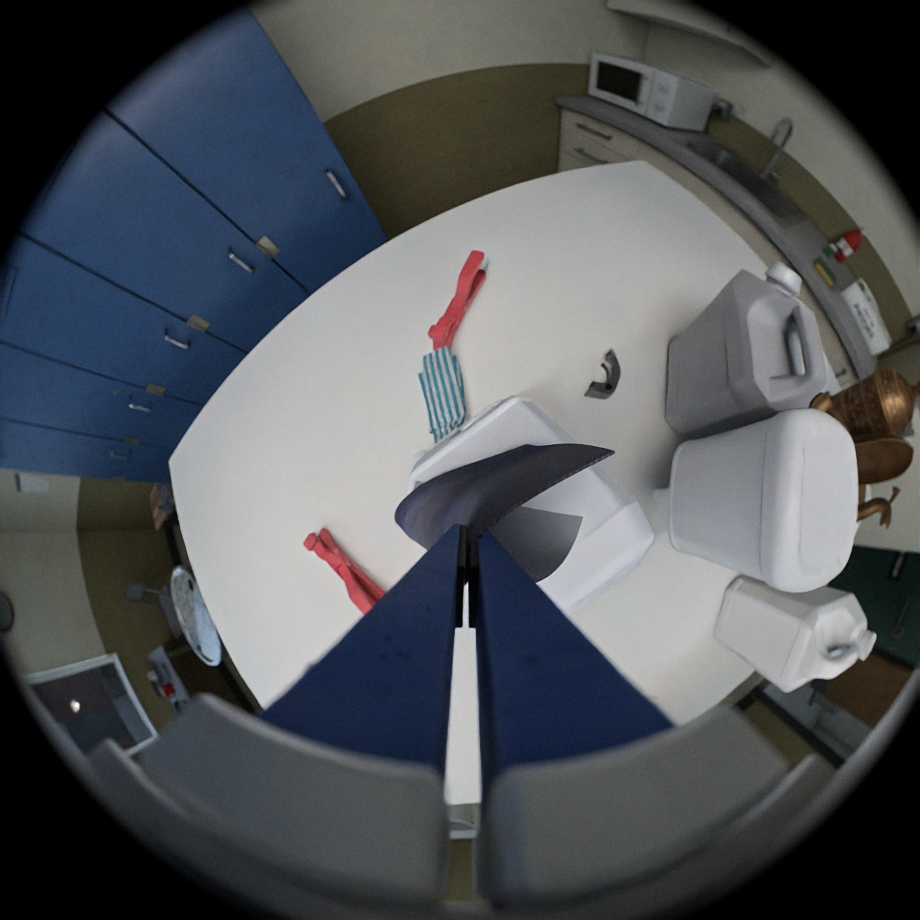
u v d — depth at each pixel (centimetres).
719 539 17.2
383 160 63.9
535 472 10.0
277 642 44.8
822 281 26.2
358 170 63.5
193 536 52.5
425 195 89.0
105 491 80.3
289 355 51.0
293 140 24.7
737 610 27.8
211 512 51.4
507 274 44.8
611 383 37.3
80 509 62.7
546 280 43.5
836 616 10.8
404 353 46.0
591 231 43.2
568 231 44.0
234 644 47.2
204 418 55.4
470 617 6.4
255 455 49.8
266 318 65.2
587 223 43.6
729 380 20.7
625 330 40.4
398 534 42.8
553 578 19.4
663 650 33.5
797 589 9.1
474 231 47.2
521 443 27.2
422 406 44.4
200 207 24.4
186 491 54.6
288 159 28.4
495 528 23.3
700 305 38.2
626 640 35.1
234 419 52.4
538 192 46.4
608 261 42.0
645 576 36.0
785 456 10.7
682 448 26.2
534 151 80.4
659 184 41.9
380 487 44.1
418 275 47.7
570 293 42.5
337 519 44.8
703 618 32.8
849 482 8.3
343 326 49.1
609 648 35.4
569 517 21.0
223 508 50.6
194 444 55.4
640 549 18.1
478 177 88.9
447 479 22.9
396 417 44.9
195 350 54.2
